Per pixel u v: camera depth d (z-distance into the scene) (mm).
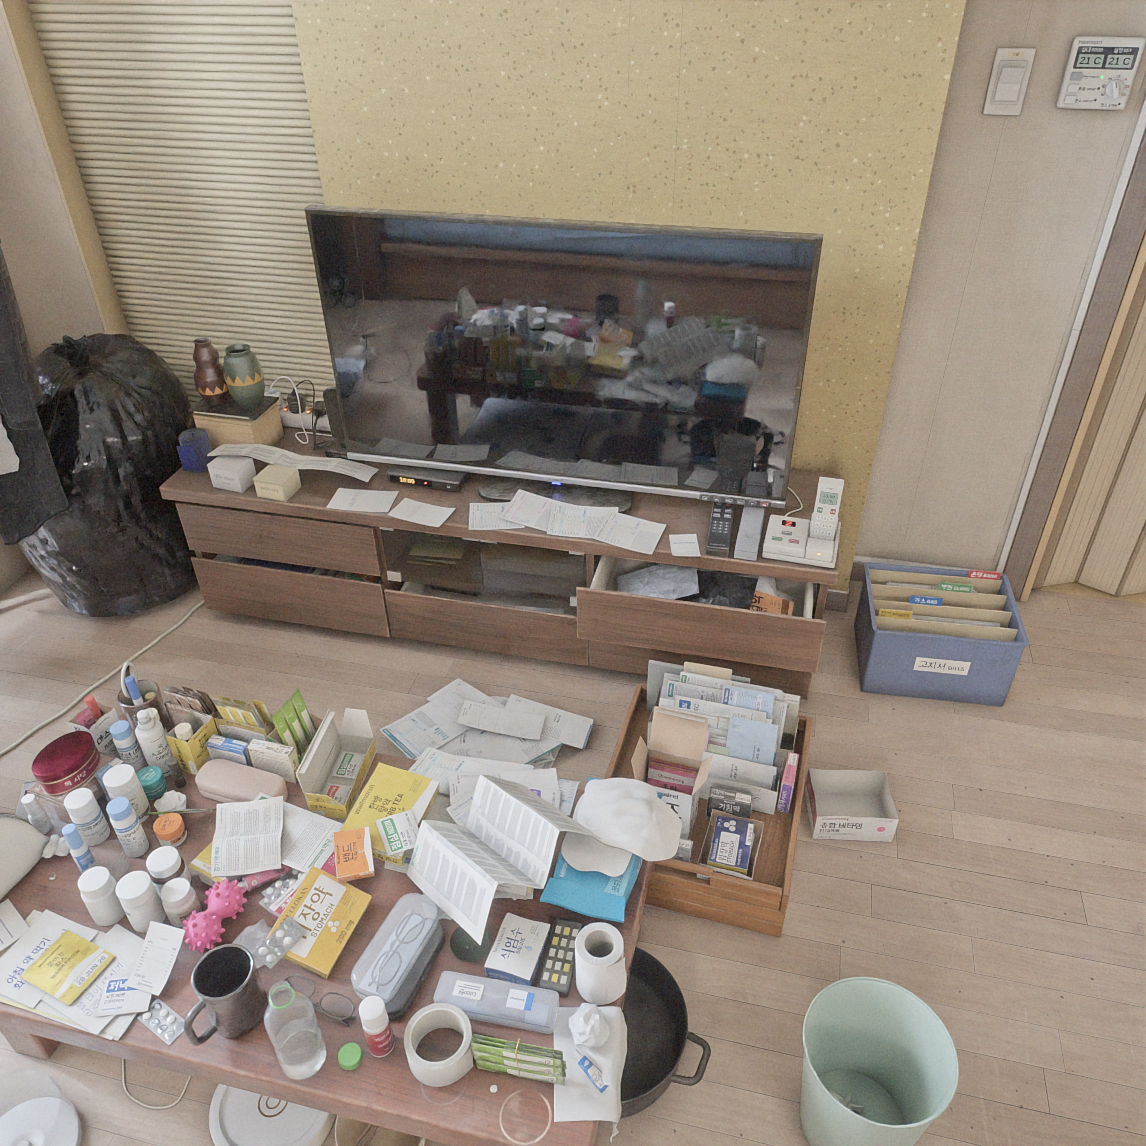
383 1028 1250
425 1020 1292
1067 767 2096
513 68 1948
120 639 2498
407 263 1976
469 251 1928
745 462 2060
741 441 2033
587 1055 1282
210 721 1688
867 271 2016
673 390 2001
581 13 1860
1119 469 2395
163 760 1670
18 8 2125
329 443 2399
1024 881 1865
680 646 2062
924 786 2059
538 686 2330
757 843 1833
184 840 1580
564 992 1341
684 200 2021
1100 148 1913
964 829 1967
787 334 1871
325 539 2287
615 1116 1226
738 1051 1607
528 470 2208
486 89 1985
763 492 2093
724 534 2045
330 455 2375
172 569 2553
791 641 1981
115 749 1707
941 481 2420
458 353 2071
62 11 2138
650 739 1819
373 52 1995
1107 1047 1603
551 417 2110
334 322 2100
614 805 1511
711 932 1787
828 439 2264
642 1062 1590
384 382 2160
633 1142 1495
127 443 2297
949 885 1860
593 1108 1228
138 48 2145
